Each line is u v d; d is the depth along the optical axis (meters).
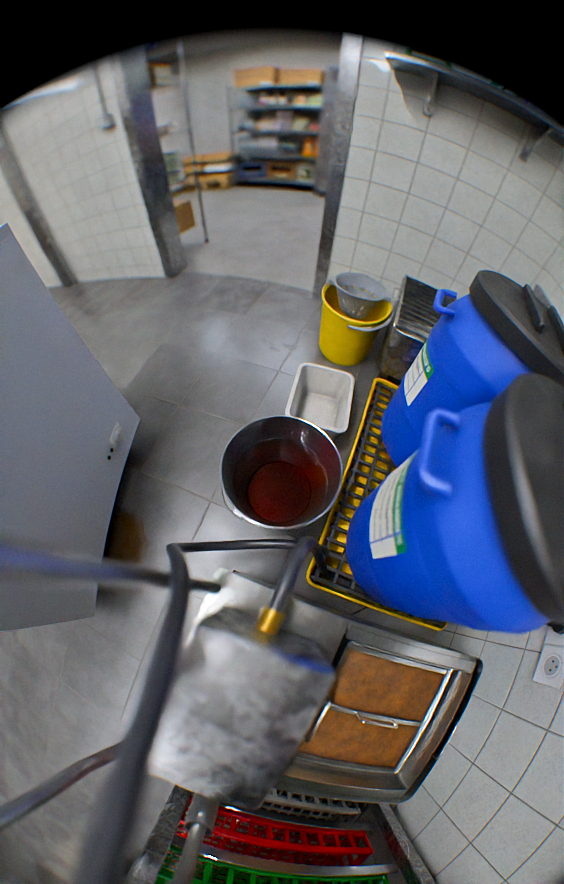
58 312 0.374
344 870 0.193
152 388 0.999
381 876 0.164
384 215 0.583
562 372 0.238
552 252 0.302
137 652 0.757
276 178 1.761
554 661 0.284
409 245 0.667
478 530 0.250
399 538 0.409
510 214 0.292
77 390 0.527
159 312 1.134
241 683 0.285
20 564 0.115
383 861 0.249
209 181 1.887
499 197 0.257
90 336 1.113
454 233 0.513
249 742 0.264
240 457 0.743
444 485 0.276
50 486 0.502
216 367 1.021
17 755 0.561
